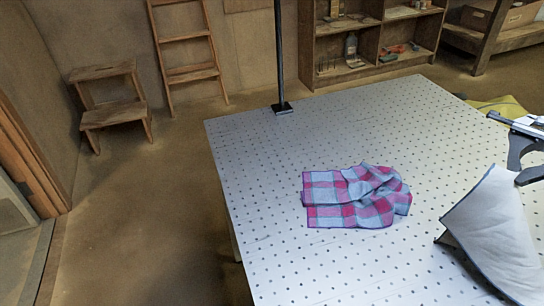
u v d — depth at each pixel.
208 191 1.921
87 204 1.910
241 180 0.873
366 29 2.782
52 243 1.712
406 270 0.646
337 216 0.757
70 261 1.619
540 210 0.739
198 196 1.896
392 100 1.130
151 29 2.367
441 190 0.800
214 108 2.650
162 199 1.898
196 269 1.534
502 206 0.532
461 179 0.823
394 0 2.827
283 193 0.826
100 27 2.263
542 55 2.933
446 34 2.896
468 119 1.015
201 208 1.823
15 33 1.837
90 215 1.843
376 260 0.671
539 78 2.645
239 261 1.529
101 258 1.619
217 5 2.415
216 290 1.447
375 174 0.808
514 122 0.547
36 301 1.478
